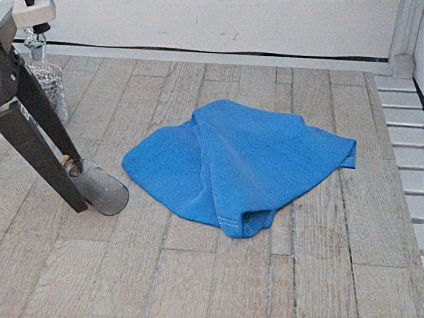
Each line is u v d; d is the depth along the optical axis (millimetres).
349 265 584
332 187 684
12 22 538
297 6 923
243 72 914
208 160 668
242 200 612
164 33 975
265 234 619
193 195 663
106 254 593
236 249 601
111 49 980
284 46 965
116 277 568
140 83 882
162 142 702
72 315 531
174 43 983
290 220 637
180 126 741
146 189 673
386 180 696
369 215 645
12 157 726
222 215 616
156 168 695
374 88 877
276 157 708
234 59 955
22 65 619
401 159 735
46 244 604
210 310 537
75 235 615
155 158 698
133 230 622
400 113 824
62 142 678
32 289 555
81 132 773
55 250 597
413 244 609
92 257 589
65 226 626
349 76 907
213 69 921
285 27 946
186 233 619
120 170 707
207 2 929
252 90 868
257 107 829
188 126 754
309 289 558
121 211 646
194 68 923
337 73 914
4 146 745
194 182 683
